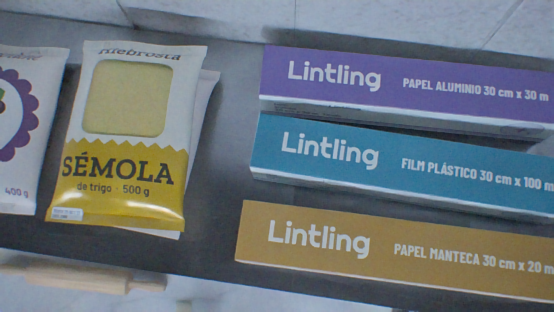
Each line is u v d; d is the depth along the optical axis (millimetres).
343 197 504
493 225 495
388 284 480
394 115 489
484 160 454
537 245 432
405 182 449
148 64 458
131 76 451
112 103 444
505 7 422
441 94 473
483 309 472
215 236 494
